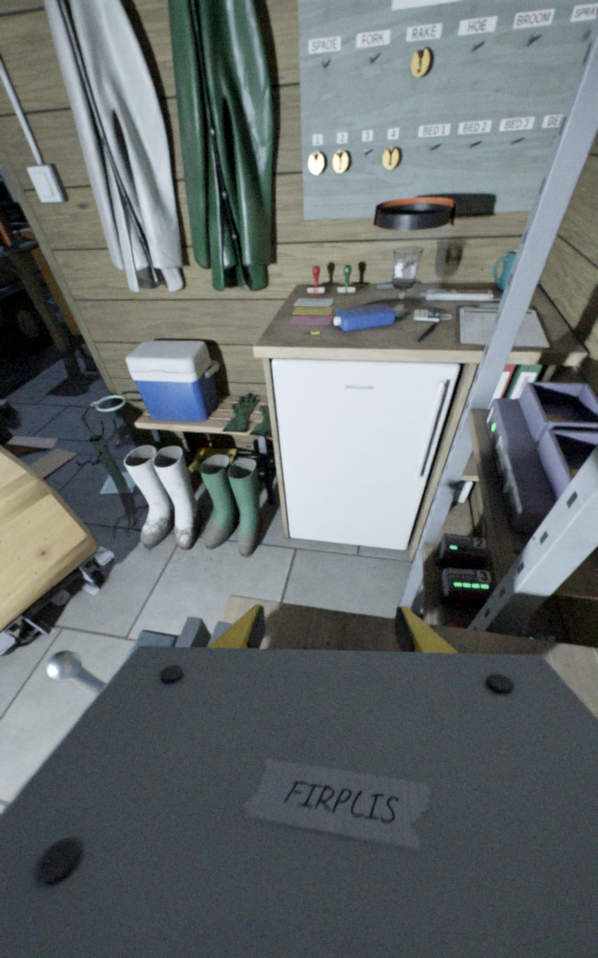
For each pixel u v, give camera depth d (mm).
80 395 2869
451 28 875
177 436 2052
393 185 1100
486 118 969
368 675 95
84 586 1619
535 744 74
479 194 1079
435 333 980
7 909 52
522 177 1037
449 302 1134
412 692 89
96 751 76
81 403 2779
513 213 1107
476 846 57
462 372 1011
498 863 55
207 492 2004
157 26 968
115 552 1751
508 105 945
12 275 3344
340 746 75
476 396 668
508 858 55
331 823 61
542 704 84
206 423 1613
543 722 79
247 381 1708
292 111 1036
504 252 1180
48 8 898
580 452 505
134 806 65
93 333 1674
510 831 59
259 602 455
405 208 1001
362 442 1214
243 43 928
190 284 1435
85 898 53
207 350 1541
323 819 61
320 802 64
